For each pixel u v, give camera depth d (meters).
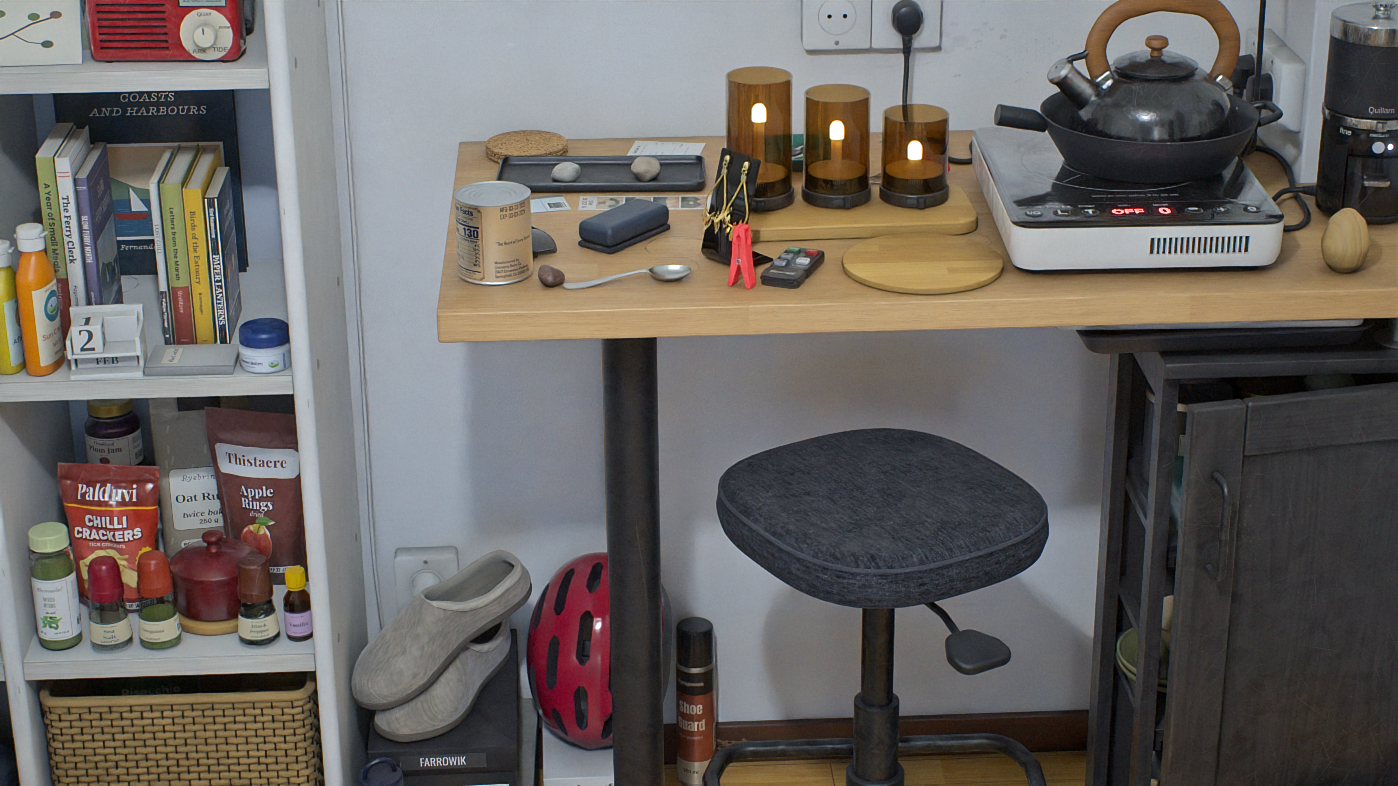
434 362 3.230
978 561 2.609
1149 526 2.815
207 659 2.920
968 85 3.121
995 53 3.106
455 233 2.792
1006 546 2.624
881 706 2.819
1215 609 2.738
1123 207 2.660
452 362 3.231
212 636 2.967
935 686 3.454
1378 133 2.741
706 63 3.093
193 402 3.098
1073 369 3.279
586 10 3.059
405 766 3.075
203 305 2.845
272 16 2.621
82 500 2.974
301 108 2.755
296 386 2.787
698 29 3.075
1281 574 2.755
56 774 2.983
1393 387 2.687
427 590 3.137
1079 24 3.097
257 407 3.220
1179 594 2.722
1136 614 3.006
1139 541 3.101
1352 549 2.765
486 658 3.202
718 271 2.672
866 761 2.841
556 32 3.068
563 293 2.614
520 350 3.229
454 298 2.604
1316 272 2.653
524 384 3.248
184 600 2.967
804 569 2.605
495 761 3.082
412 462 3.283
